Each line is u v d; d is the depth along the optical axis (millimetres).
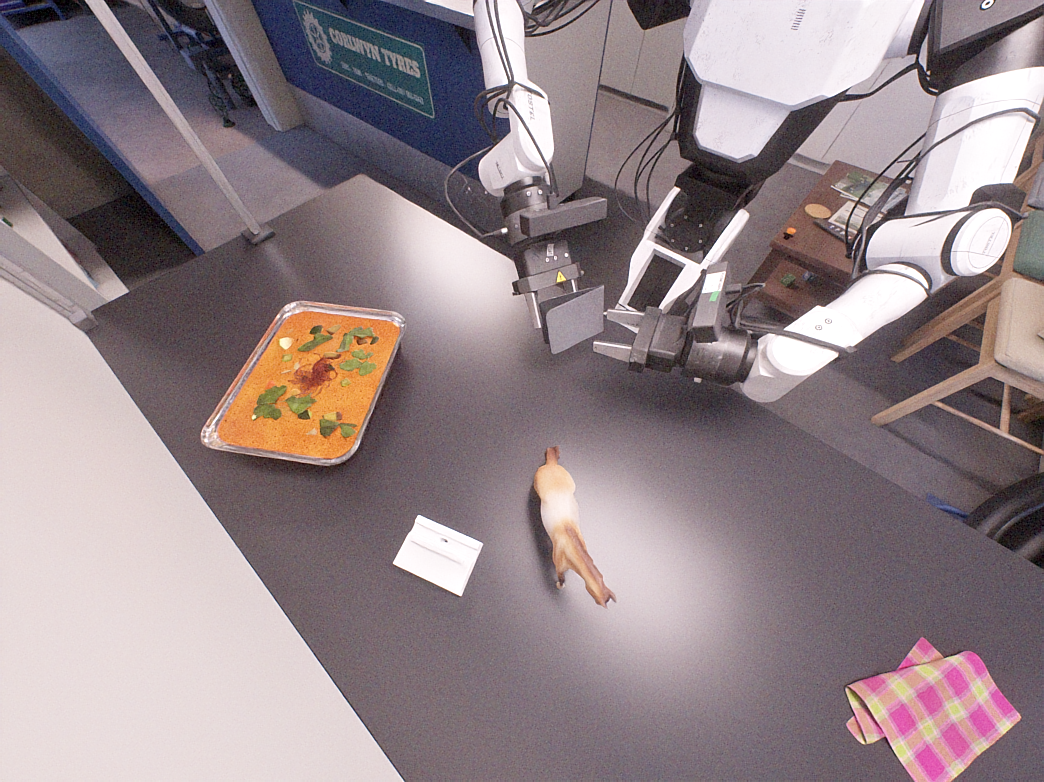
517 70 516
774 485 594
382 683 461
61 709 217
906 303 477
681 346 527
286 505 575
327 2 1788
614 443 631
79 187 2139
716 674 466
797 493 587
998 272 1950
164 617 331
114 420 555
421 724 441
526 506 575
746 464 612
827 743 433
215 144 2624
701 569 529
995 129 425
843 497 584
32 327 586
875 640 486
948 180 459
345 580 521
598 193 2320
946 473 1372
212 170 774
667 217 839
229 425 597
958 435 1454
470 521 563
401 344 742
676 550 543
